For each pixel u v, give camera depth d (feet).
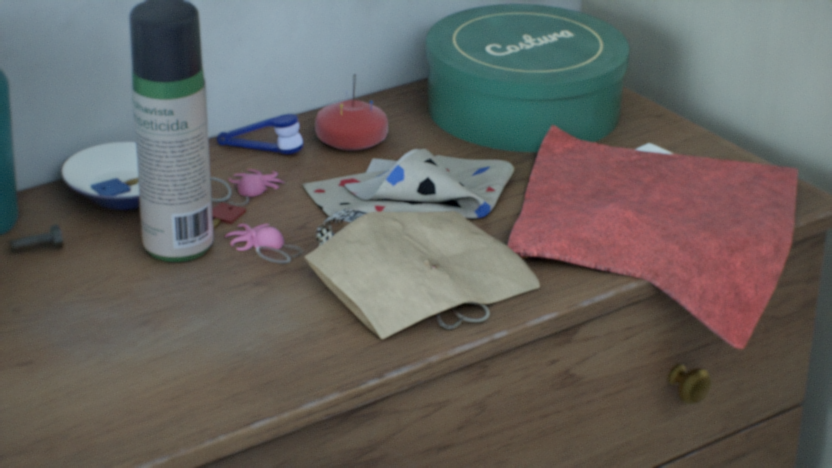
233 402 4.964
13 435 4.814
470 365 5.321
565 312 5.406
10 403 4.934
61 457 4.741
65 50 5.845
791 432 6.341
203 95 5.386
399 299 5.307
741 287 5.697
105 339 5.205
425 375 5.173
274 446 5.006
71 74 5.889
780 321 6.073
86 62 5.904
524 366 5.452
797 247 5.977
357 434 5.167
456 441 5.407
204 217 5.536
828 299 6.406
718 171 6.119
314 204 5.890
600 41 6.413
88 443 4.794
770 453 6.318
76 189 5.759
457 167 6.103
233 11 6.148
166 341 5.204
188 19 5.250
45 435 4.818
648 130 6.395
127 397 4.971
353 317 5.336
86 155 5.969
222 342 5.208
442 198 5.814
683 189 6.007
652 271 5.570
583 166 6.123
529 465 5.631
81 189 5.804
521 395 5.492
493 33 6.445
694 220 5.828
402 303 5.298
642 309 5.658
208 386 5.024
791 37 6.238
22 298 5.374
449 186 5.811
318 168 6.095
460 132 6.293
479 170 6.061
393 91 6.601
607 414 5.750
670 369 5.843
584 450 5.752
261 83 6.323
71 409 4.918
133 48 5.296
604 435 5.780
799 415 6.330
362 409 5.141
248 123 6.355
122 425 4.864
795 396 6.276
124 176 5.955
